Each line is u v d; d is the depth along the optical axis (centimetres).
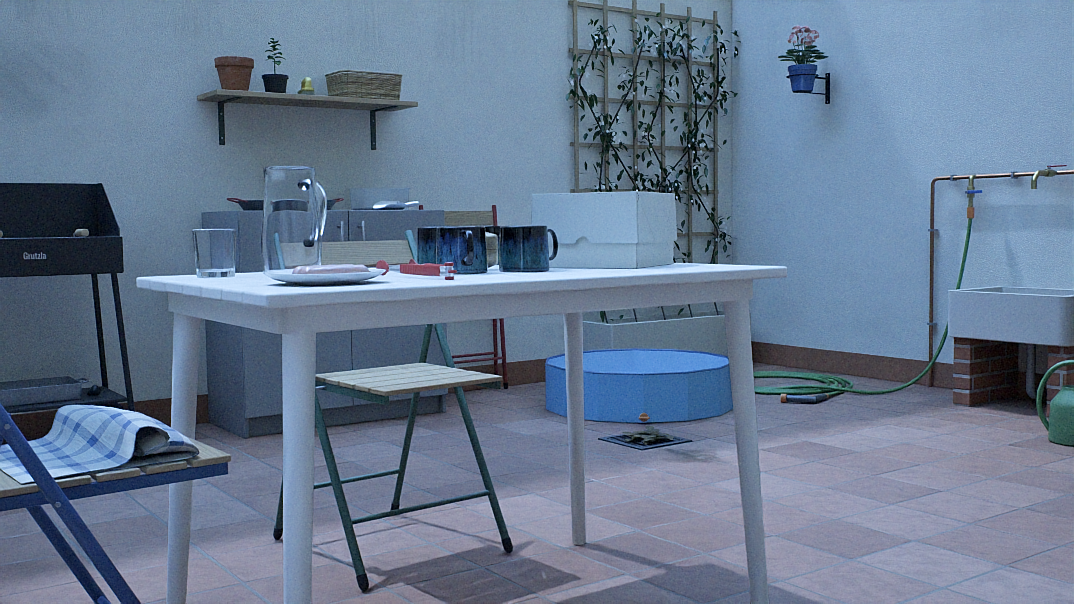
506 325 531.1
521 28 528.1
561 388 448.0
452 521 292.6
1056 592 231.5
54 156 407.1
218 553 267.1
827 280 563.9
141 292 428.0
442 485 332.9
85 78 412.2
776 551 262.5
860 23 538.8
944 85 501.8
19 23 398.1
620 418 432.2
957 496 311.5
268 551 268.1
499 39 521.0
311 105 459.0
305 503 160.8
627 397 430.8
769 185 593.7
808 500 309.3
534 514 298.5
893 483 327.7
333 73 457.5
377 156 485.7
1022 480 329.7
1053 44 458.3
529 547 268.6
